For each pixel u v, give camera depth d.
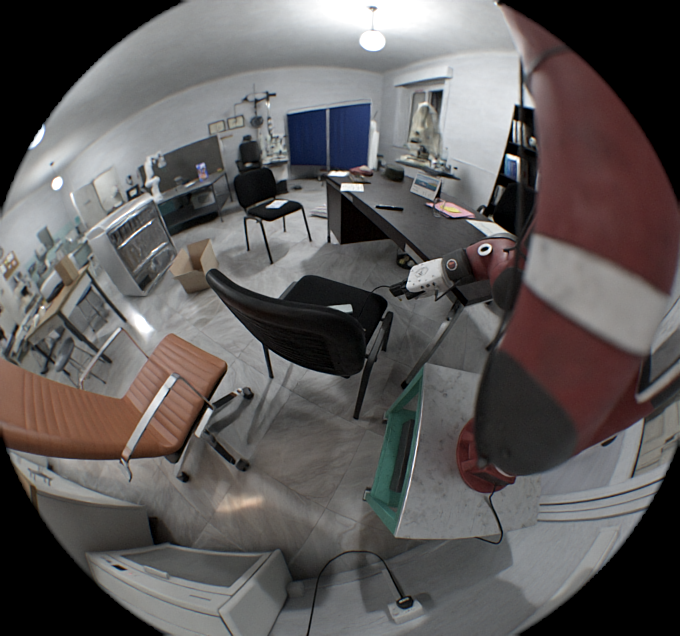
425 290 0.458
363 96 2.969
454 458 0.349
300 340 0.429
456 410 0.421
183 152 2.216
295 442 0.899
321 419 0.982
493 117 1.307
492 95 1.068
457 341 1.297
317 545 0.565
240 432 0.907
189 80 1.258
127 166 2.154
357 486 0.766
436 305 1.517
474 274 0.371
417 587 0.259
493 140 1.542
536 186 1.224
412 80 1.903
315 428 0.951
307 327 0.356
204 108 2.165
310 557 0.519
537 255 0.076
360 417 0.991
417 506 0.289
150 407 0.372
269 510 0.665
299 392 1.074
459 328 1.372
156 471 0.664
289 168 4.123
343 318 0.354
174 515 0.527
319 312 0.343
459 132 1.961
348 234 1.631
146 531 0.341
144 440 0.400
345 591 0.325
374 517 0.662
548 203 0.057
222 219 2.634
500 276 0.257
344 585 0.368
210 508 0.615
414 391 0.594
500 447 0.105
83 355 1.043
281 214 1.611
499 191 1.731
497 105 1.124
